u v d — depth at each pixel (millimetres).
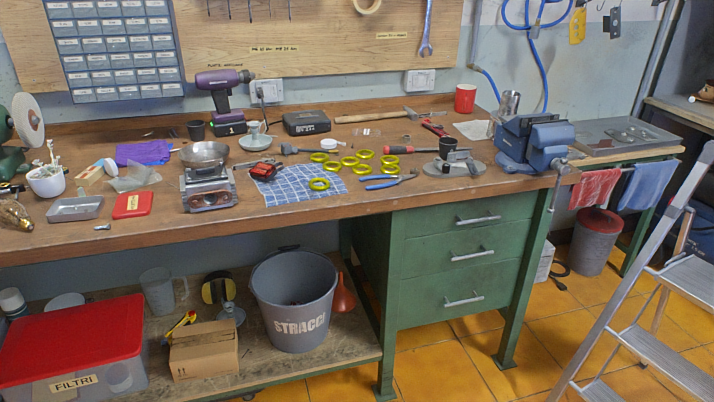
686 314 2098
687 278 1330
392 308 1465
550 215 1467
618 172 1805
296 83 1669
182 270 1920
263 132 1487
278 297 1667
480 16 1718
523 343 1931
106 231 1027
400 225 1302
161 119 1571
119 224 1053
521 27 1758
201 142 1380
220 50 1509
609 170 1797
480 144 1504
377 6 1547
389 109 1789
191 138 1471
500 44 1834
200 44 1482
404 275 1449
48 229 1029
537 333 1981
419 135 1561
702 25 2034
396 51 1690
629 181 1884
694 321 2060
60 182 1145
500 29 1801
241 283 1854
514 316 1686
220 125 1490
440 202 1242
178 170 1297
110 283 1850
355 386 1731
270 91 1619
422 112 1766
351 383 1742
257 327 1649
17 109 1152
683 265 1382
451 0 1655
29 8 1300
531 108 2037
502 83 1928
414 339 1939
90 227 1040
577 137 1985
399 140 1519
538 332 1987
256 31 1513
